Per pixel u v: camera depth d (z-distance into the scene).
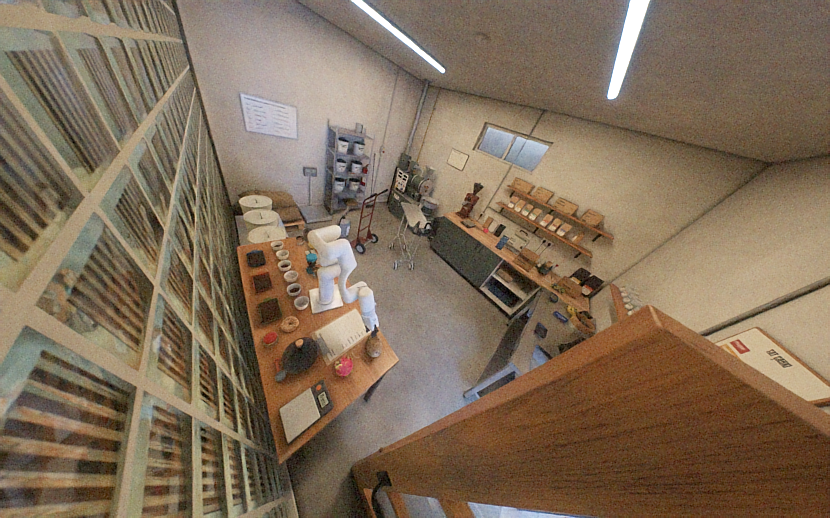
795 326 0.709
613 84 1.223
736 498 0.102
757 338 0.768
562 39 1.101
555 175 2.519
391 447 0.576
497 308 2.959
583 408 0.155
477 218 3.505
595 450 0.153
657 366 0.119
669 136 1.733
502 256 2.658
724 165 1.596
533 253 2.576
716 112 1.155
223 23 1.783
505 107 2.796
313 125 2.842
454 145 3.556
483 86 2.517
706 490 0.110
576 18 0.921
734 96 0.977
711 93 1.025
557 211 2.411
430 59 2.163
